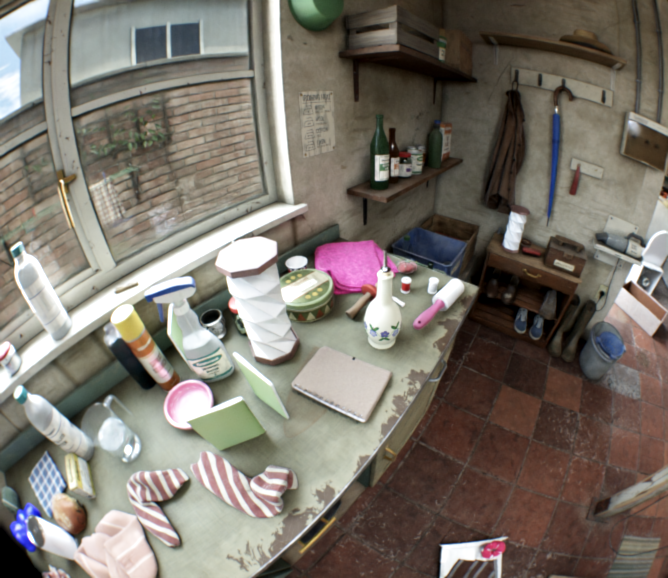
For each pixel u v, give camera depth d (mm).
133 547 160
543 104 1177
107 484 260
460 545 649
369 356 619
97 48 1501
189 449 393
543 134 1268
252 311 522
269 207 885
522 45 1033
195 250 657
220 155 2064
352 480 377
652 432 779
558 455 949
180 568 172
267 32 605
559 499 734
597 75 864
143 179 1575
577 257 1231
